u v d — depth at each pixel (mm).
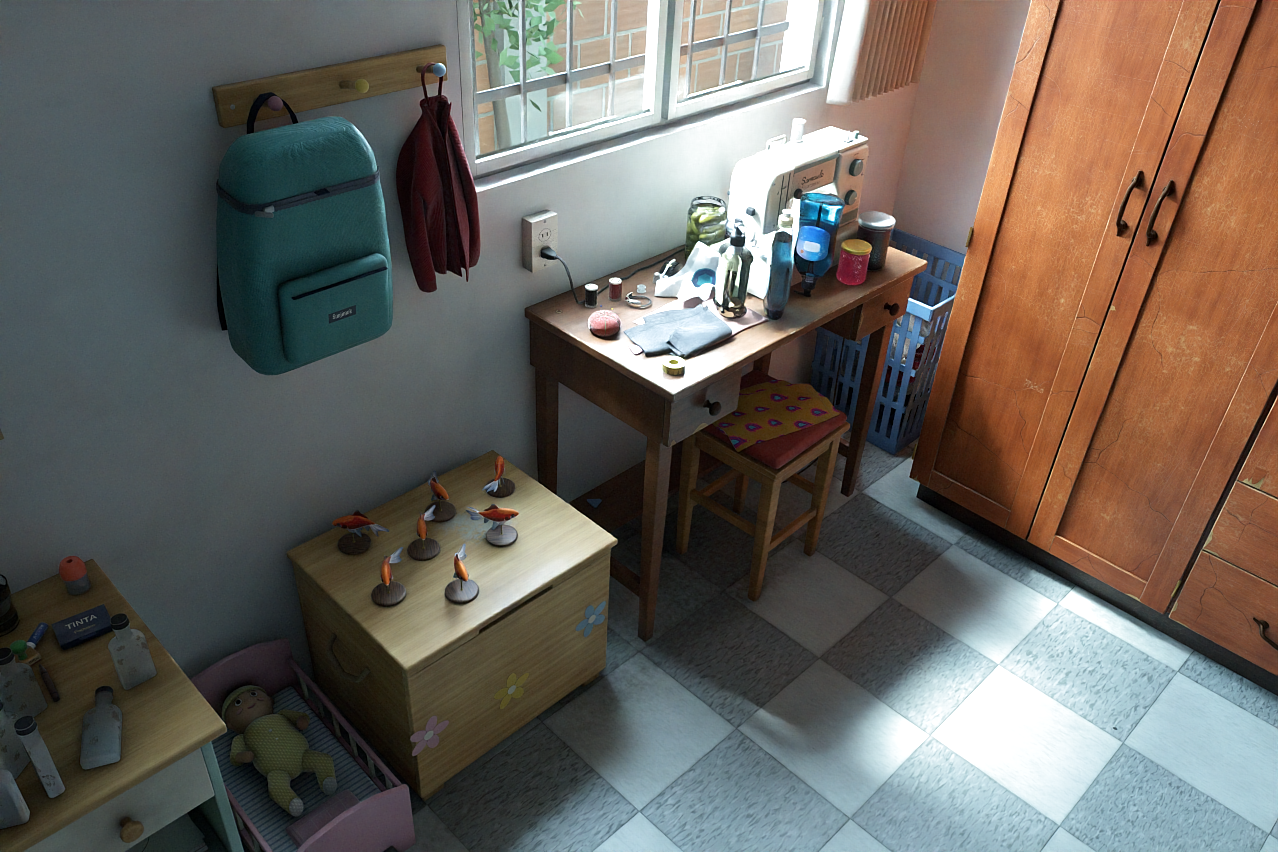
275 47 1585
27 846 1322
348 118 1727
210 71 1531
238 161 1472
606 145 2237
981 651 2441
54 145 1425
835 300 2291
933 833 2036
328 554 2006
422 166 1776
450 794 2059
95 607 1630
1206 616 2376
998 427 2591
